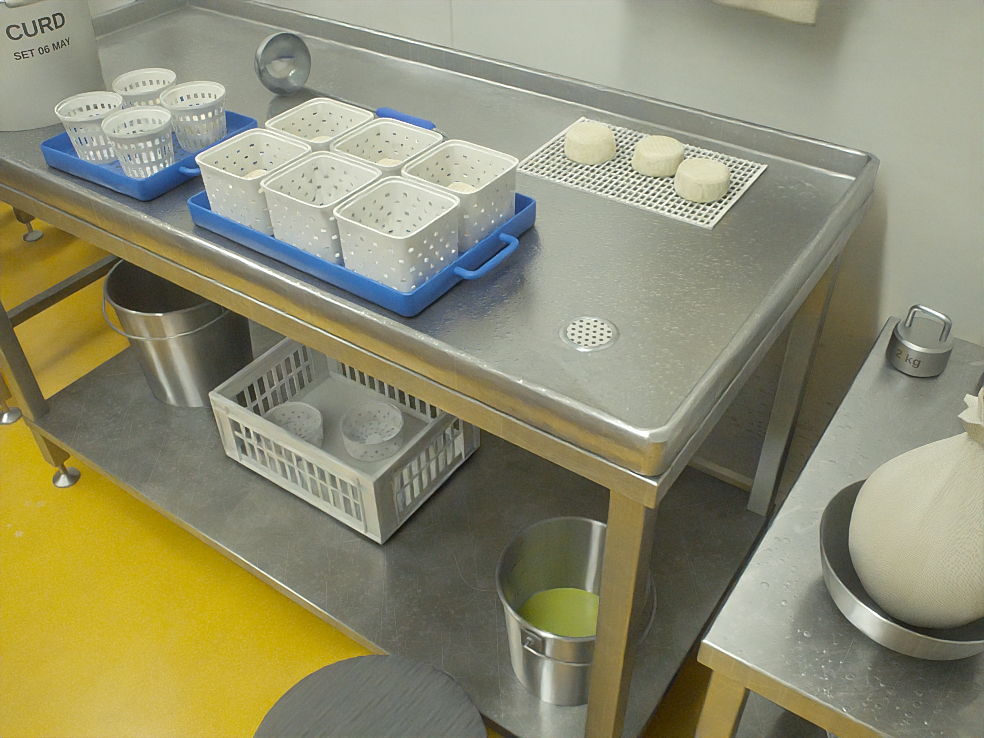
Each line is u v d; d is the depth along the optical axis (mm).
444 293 1038
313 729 1175
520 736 1314
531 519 1633
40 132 1387
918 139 1219
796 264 1004
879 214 1309
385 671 1238
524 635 1235
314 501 1655
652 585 1318
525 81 1465
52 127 1400
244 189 1080
